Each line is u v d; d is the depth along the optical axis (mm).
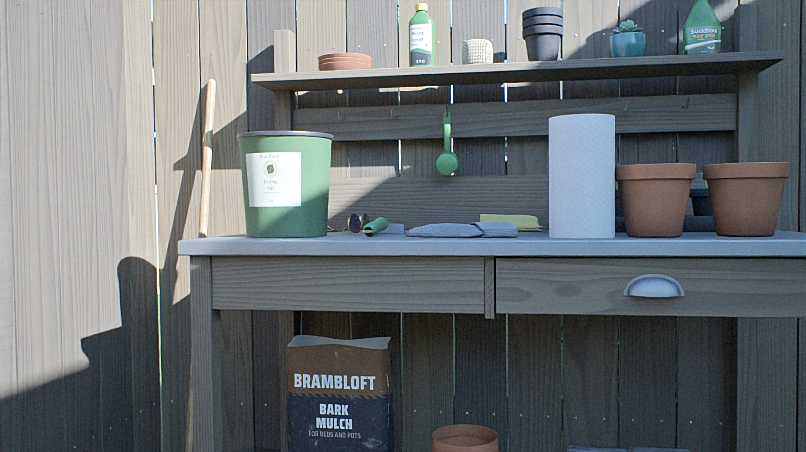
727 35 1713
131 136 1867
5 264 1413
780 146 1702
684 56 1553
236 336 1964
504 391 1840
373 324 1894
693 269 1217
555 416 1820
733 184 1260
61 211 1584
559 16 1651
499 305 1278
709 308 1215
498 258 1275
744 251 1181
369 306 1323
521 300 1270
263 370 1954
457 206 1793
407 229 1818
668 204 1259
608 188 1281
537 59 1655
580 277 1251
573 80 1755
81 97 1657
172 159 1977
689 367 1758
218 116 1948
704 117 1682
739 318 1672
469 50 1679
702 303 1217
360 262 1323
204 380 1381
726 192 1273
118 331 1803
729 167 1256
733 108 1670
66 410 1598
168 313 1997
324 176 1468
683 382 1761
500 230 1332
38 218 1509
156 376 1988
